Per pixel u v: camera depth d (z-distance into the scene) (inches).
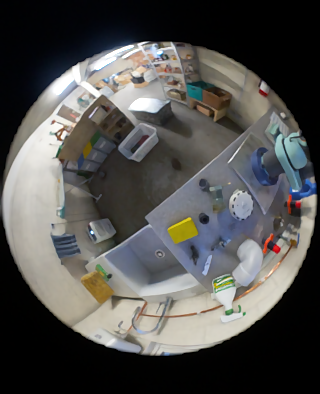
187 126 46.15
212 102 25.59
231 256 10.53
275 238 6.50
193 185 13.03
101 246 50.36
